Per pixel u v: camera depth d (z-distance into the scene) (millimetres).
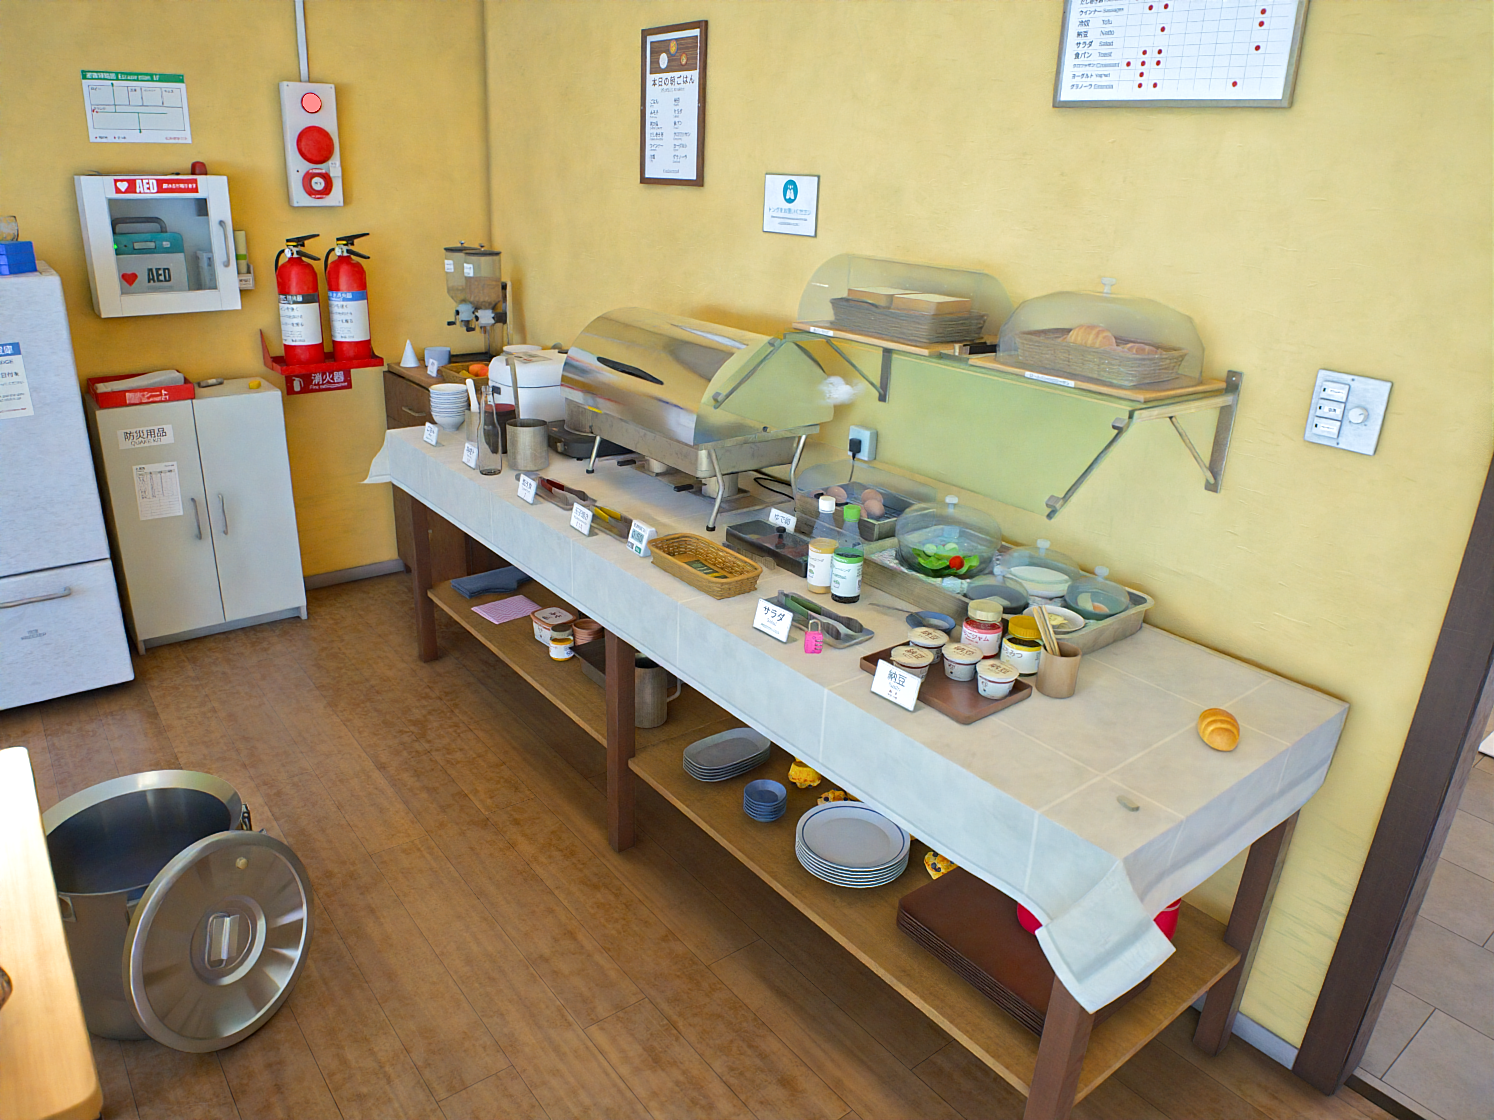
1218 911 1967
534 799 2658
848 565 1939
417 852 2428
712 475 2335
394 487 3921
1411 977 2126
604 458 2760
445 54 3584
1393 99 1456
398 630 3580
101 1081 1753
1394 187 1481
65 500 2781
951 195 2148
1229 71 1632
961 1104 1808
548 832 2527
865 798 1622
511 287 3686
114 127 3032
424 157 3657
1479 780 2889
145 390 3075
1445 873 2472
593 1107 1775
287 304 3369
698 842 2516
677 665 2000
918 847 2107
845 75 2314
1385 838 1667
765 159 2587
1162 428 1871
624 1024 1959
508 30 3502
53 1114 903
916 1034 1962
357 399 3785
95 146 3018
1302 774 1607
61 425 2718
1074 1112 1796
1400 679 1615
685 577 2030
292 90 3263
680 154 2851
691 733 2504
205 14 3086
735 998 2035
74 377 2704
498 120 3684
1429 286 1472
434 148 3668
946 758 1459
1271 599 1767
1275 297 1659
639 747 2434
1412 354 1510
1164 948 1263
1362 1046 1854
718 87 2676
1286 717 1607
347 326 3500
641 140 2972
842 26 2290
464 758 2826
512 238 3771
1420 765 1601
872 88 2259
